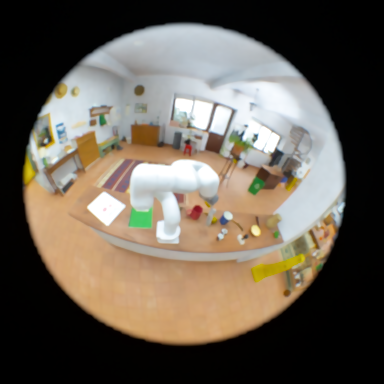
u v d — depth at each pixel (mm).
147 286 853
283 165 4165
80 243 932
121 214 642
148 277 955
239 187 2983
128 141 3959
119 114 3268
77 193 1569
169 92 2958
